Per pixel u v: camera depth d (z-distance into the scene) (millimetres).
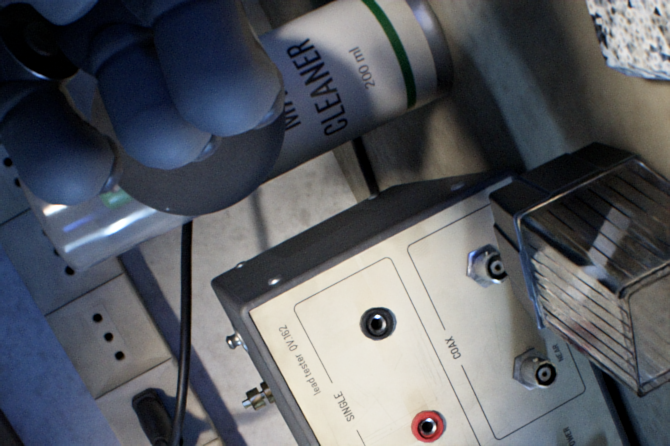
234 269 408
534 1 230
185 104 86
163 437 483
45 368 544
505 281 298
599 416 318
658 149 216
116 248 535
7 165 481
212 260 551
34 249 492
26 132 100
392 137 417
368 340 293
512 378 307
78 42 97
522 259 229
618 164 223
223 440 579
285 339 286
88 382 520
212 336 564
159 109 96
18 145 101
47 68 101
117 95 96
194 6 83
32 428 552
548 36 234
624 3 158
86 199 107
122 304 513
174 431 444
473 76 294
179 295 552
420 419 300
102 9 94
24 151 101
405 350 296
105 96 98
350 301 288
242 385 577
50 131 100
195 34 83
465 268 294
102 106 228
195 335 561
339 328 289
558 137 262
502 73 273
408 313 293
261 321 283
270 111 92
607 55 174
